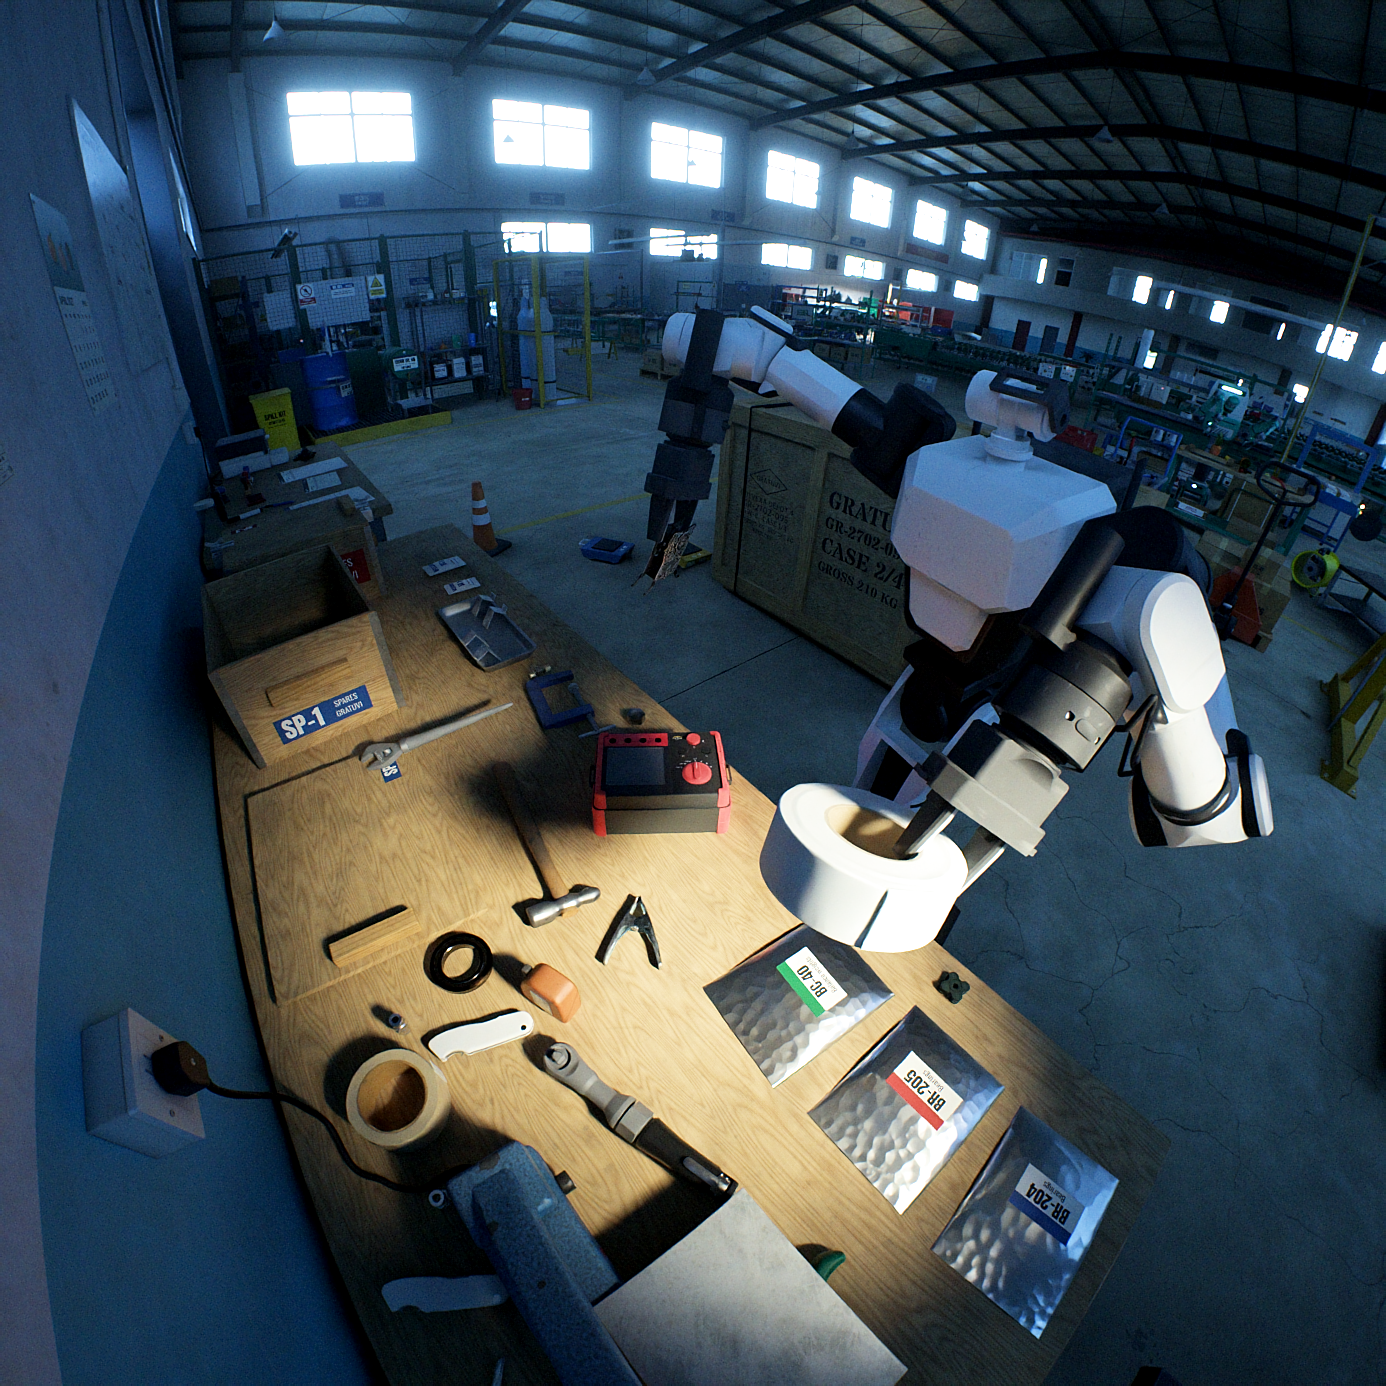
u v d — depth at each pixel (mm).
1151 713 350
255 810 817
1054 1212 417
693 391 652
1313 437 5163
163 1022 406
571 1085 542
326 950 648
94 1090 260
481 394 7784
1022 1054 577
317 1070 544
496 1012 627
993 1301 372
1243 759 404
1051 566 602
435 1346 346
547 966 617
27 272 533
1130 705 394
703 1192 464
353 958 636
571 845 833
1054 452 701
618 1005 644
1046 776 377
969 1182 470
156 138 2964
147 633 833
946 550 703
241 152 9813
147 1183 263
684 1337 336
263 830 788
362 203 12475
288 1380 243
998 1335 347
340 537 1265
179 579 1206
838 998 631
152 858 548
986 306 32693
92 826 439
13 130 462
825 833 402
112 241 1072
